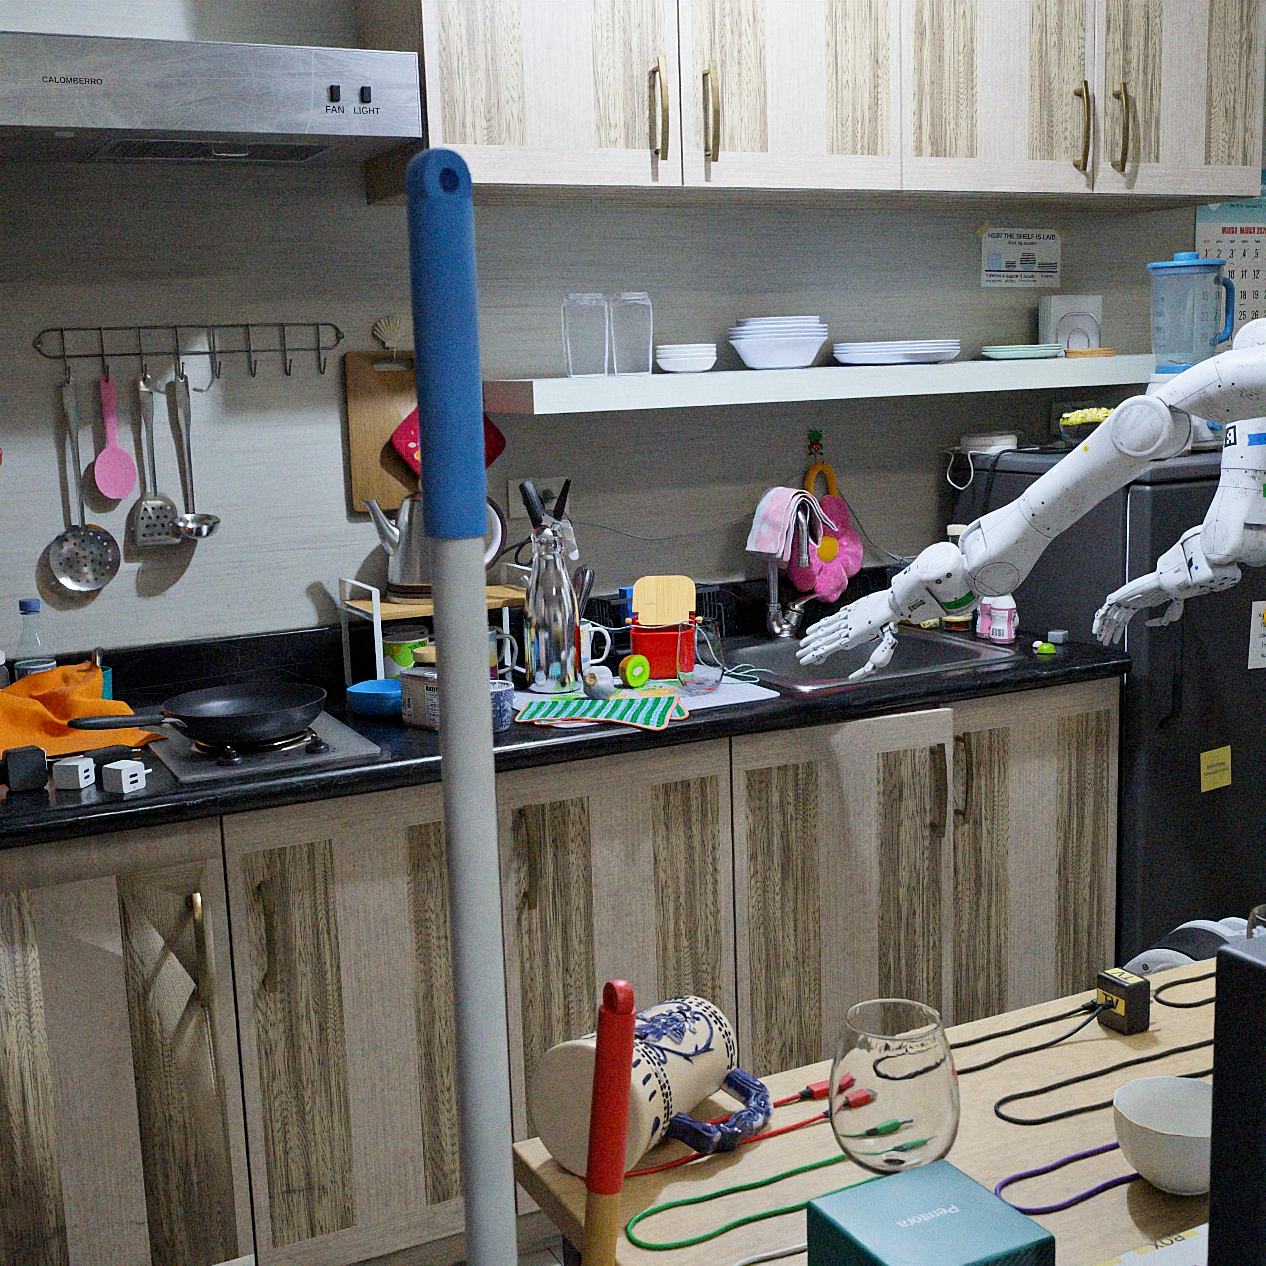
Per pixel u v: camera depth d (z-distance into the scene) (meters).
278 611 2.748
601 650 2.988
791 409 3.151
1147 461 2.165
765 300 3.092
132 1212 2.190
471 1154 0.676
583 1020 2.467
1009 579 2.323
